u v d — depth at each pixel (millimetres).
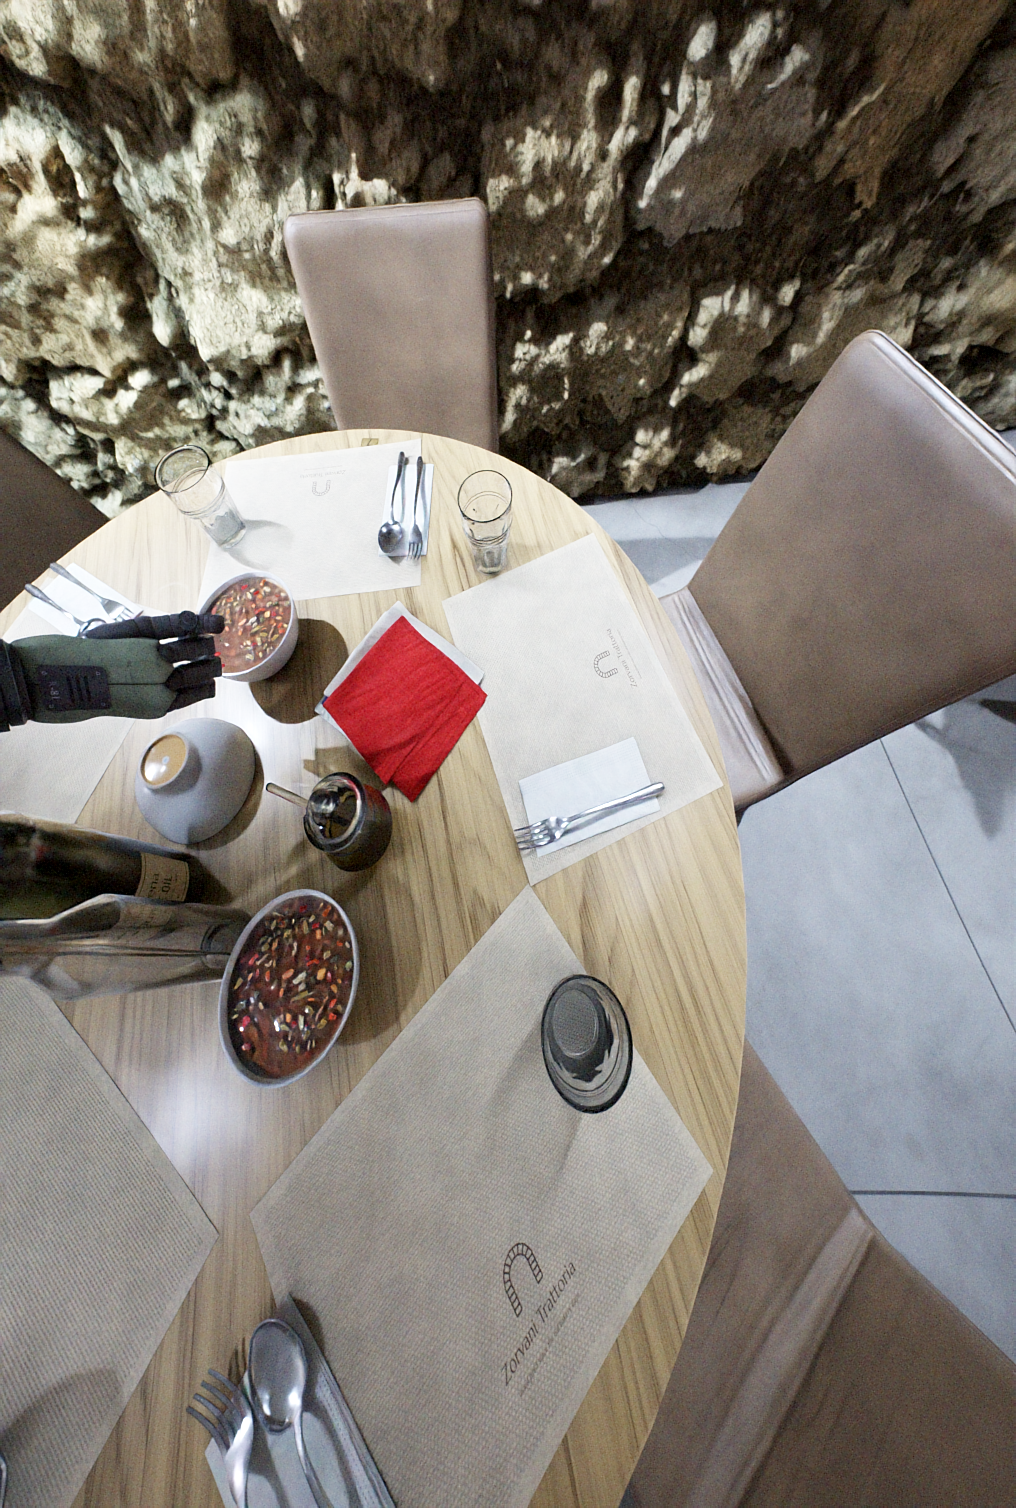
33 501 834
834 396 653
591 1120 413
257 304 1089
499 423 1383
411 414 1037
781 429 1526
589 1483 346
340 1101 434
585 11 857
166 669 407
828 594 701
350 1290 389
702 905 469
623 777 520
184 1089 449
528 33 861
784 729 793
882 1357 528
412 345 955
